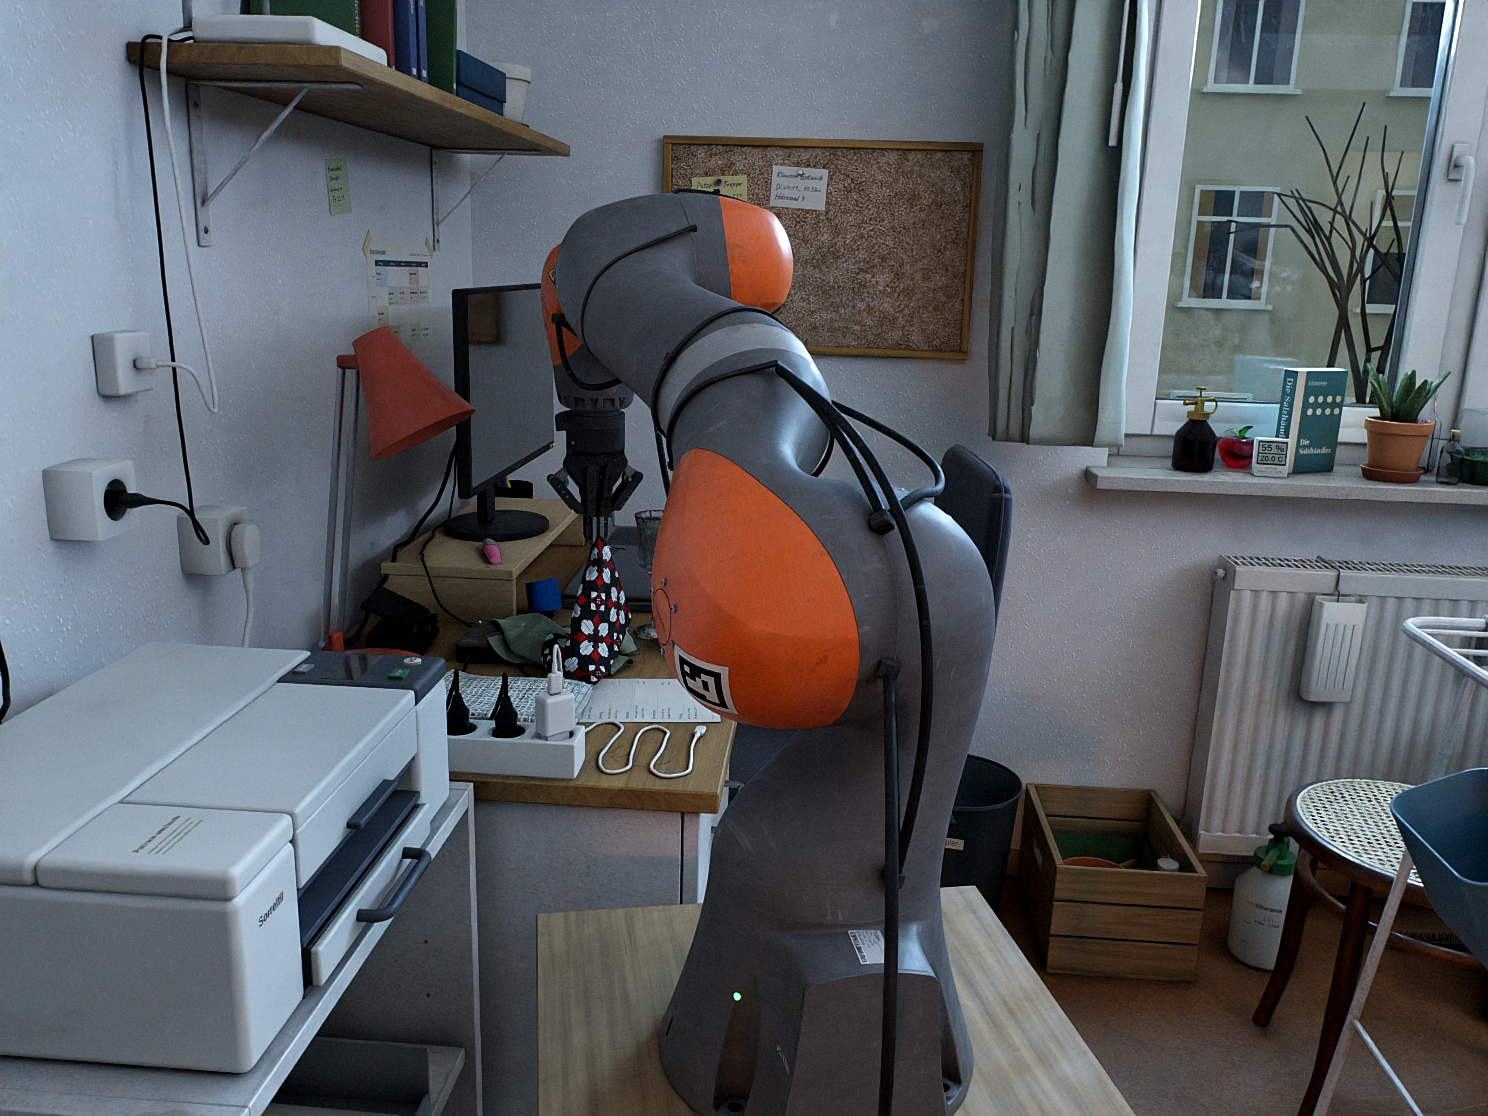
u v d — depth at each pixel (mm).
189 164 1308
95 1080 770
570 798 1246
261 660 1113
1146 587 2404
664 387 948
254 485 1492
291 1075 1109
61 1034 774
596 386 1323
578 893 1284
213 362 1379
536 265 2337
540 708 1249
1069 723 2486
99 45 1140
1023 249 2075
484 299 1747
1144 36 2005
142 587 1256
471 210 2320
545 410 2132
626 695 1493
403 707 1028
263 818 808
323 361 1678
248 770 883
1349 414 2428
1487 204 2331
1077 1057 919
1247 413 2443
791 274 1109
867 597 749
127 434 1216
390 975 1259
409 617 1634
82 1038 774
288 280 1559
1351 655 2230
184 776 870
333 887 915
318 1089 1111
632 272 995
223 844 772
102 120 1151
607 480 1530
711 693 767
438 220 2120
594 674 1511
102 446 1175
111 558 1199
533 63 2246
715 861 859
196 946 750
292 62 1173
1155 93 2308
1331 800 1892
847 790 821
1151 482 2253
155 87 1237
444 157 2152
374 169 1830
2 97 1012
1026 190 2057
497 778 1251
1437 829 1157
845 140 2221
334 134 1679
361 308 1805
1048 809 2514
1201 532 2369
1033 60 1998
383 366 1365
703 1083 843
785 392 889
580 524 2240
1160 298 2400
